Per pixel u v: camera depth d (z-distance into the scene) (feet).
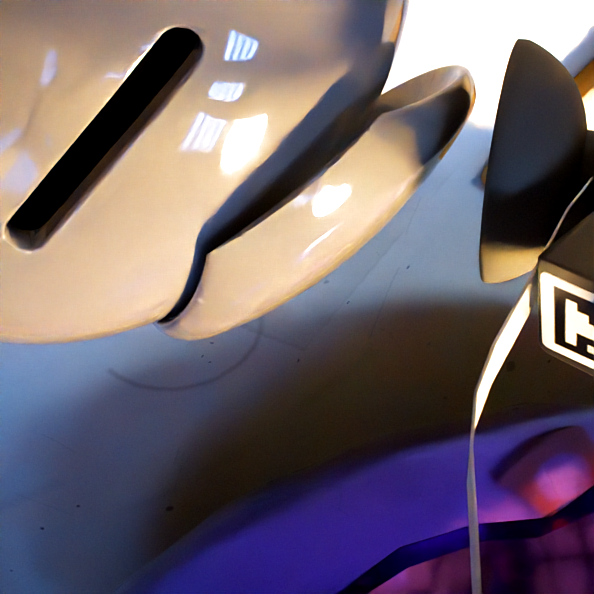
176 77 0.399
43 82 0.377
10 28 0.363
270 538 0.808
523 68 0.444
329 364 1.071
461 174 0.936
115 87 0.385
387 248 0.978
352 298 1.013
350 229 0.468
